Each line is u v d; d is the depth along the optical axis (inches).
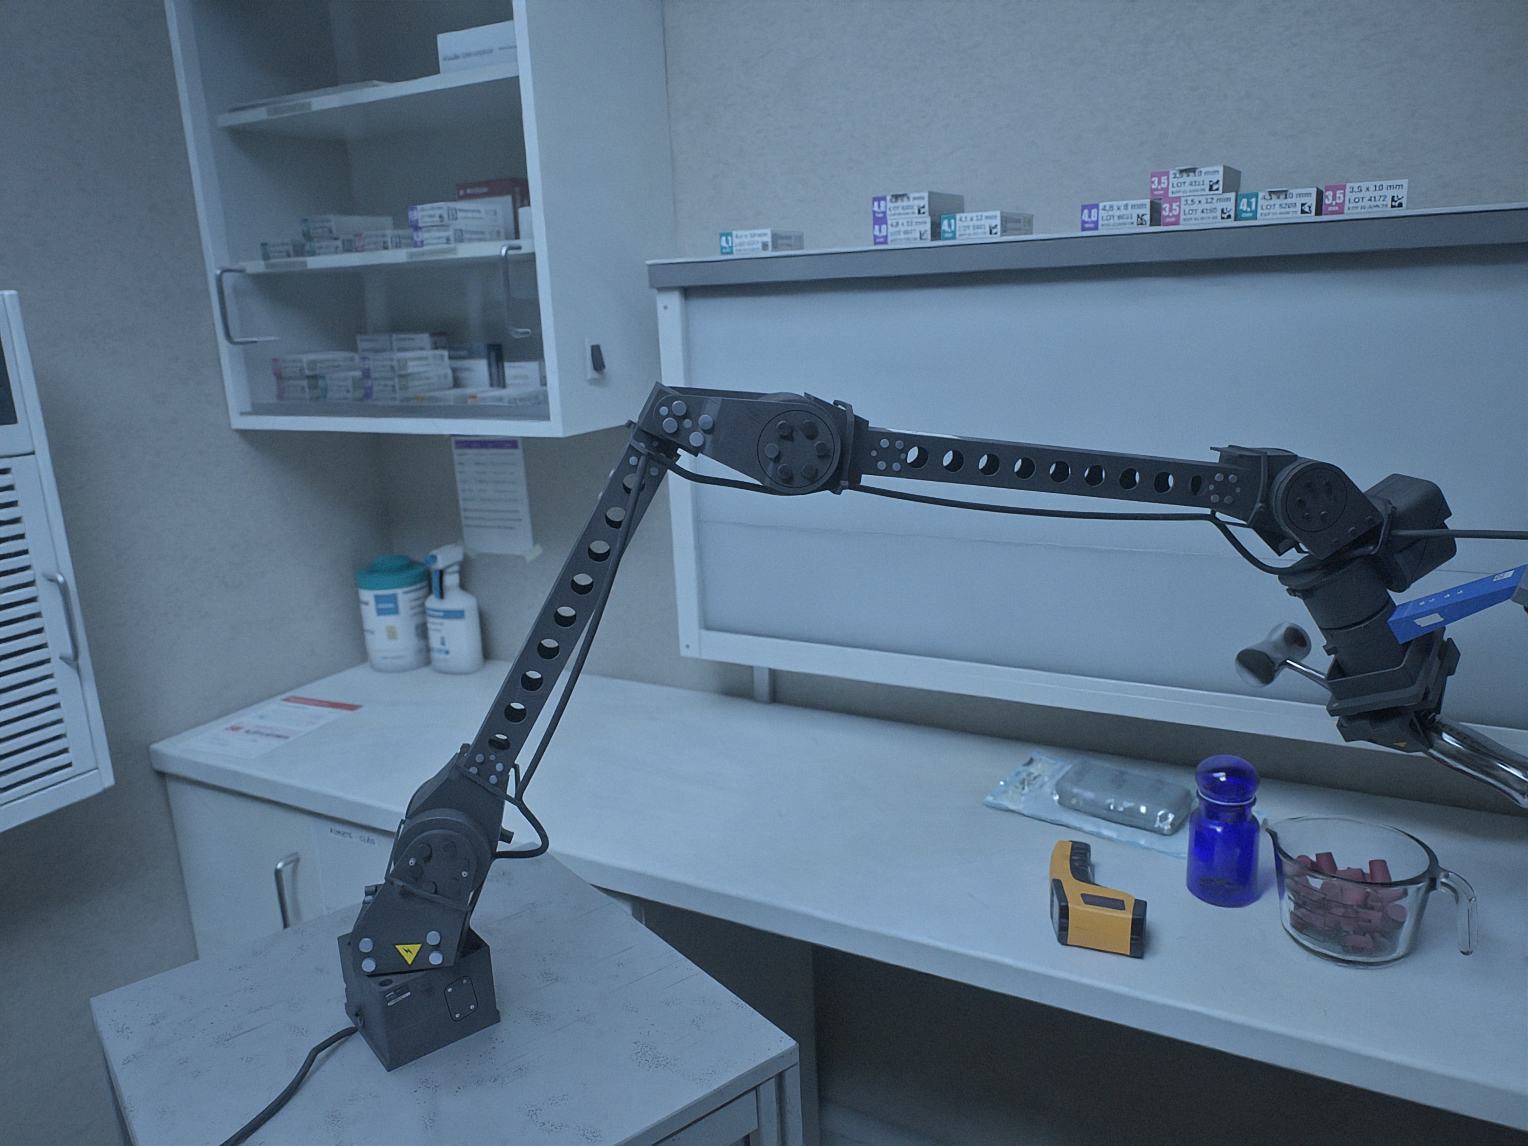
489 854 32.80
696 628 59.97
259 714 66.43
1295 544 36.06
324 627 72.65
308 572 71.24
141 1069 33.16
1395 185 40.02
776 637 58.29
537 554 70.82
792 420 30.32
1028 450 32.28
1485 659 42.87
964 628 53.04
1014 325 48.63
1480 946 38.53
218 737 63.11
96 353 58.61
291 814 58.48
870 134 54.36
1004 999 61.86
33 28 54.77
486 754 32.46
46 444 51.13
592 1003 35.25
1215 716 47.76
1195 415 45.90
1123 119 48.78
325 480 71.84
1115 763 54.30
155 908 63.89
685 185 59.86
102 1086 61.95
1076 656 50.69
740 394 32.90
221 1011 35.75
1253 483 33.33
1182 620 48.05
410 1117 30.67
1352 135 44.86
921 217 48.75
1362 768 50.13
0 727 50.57
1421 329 41.42
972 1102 64.46
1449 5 42.42
